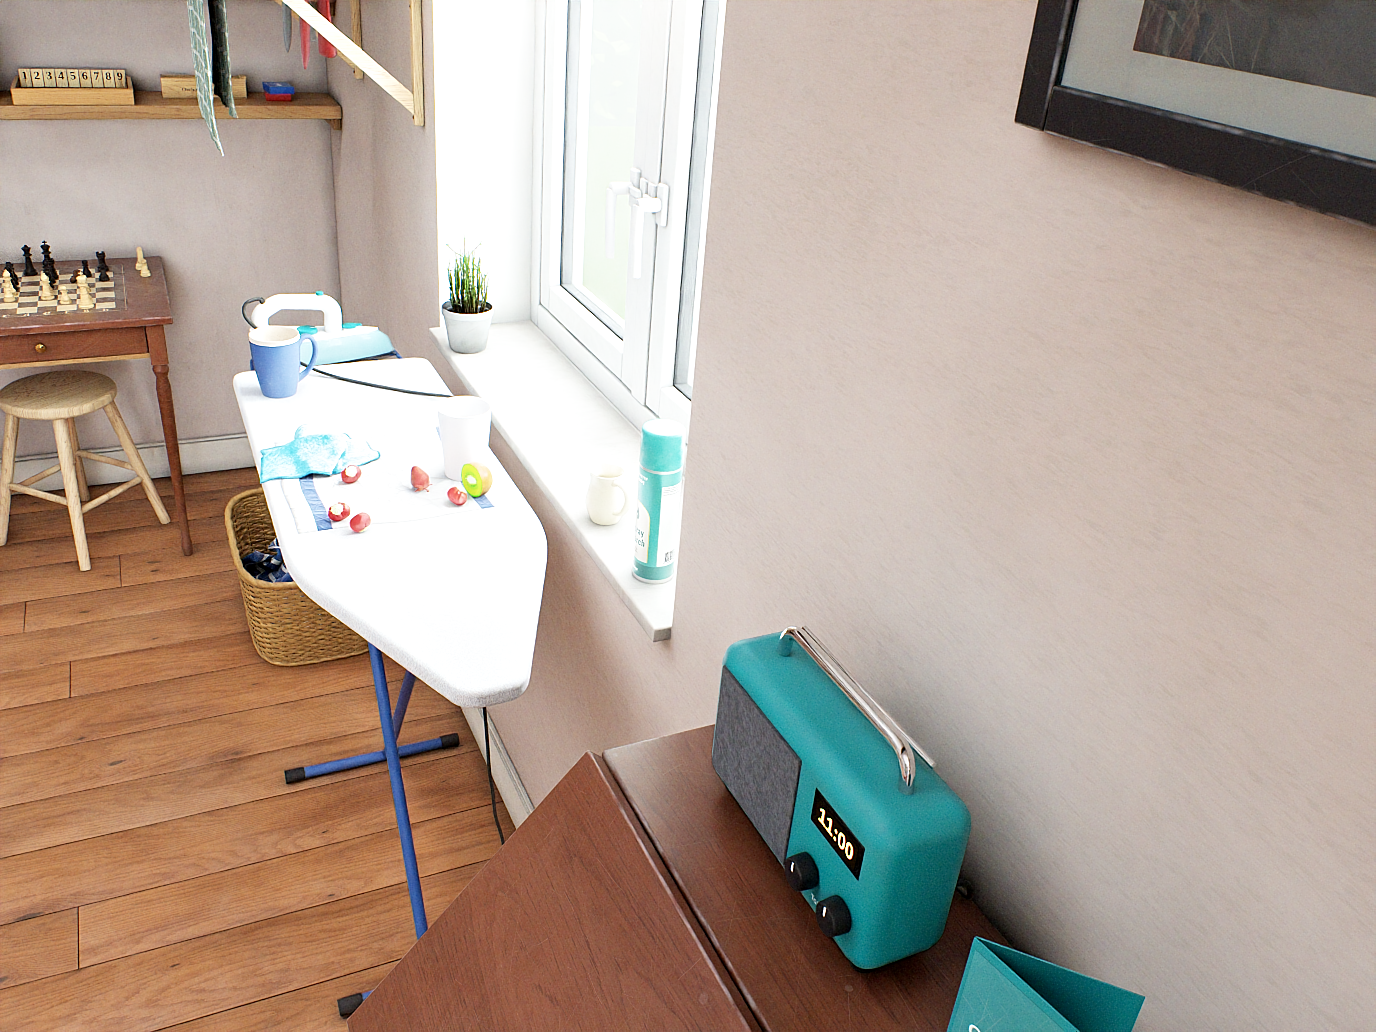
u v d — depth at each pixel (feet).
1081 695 2.626
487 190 7.592
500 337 7.789
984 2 2.592
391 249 9.044
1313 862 2.116
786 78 3.403
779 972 2.763
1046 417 2.604
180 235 10.792
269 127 10.699
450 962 3.307
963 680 3.028
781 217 3.543
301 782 7.953
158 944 6.643
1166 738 2.407
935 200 2.854
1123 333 2.361
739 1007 2.634
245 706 8.628
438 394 6.902
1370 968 2.034
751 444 3.938
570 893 3.139
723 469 4.164
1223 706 2.259
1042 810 2.807
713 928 2.867
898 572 3.234
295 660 9.084
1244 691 2.208
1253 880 2.248
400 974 3.419
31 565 10.084
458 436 5.834
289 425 6.430
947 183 2.802
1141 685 2.452
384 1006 3.393
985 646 2.923
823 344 3.426
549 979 3.031
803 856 2.805
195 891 7.017
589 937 3.016
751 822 3.217
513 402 6.808
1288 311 2.008
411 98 7.396
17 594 9.669
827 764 2.720
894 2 2.888
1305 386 1.998
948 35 2.720
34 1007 6.195
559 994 2.983
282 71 10.525
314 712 8.638
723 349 4.029
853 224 3.194
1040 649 2.733
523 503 5.835
